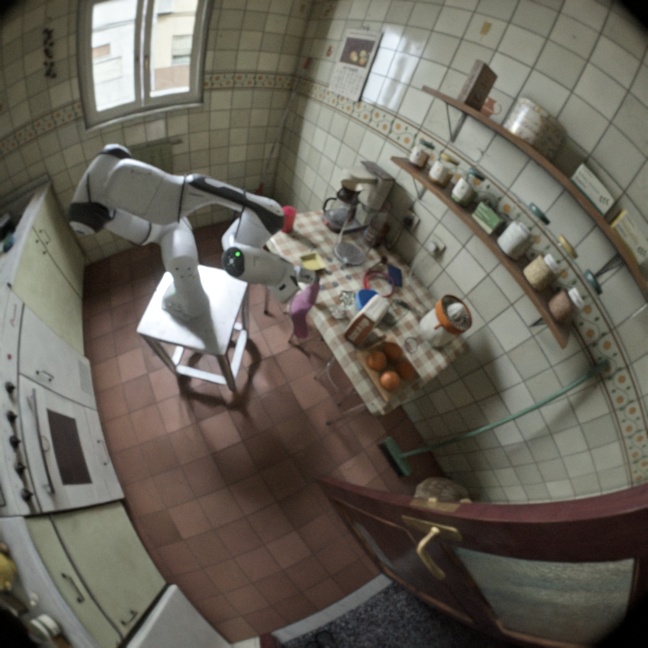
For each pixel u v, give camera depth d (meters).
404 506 0.420
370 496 0.575
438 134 0.732
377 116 0.918
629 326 0.340
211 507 0.982
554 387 0.635
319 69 1.027
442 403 1.215
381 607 0.747
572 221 0.453
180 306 0.863
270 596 0.735
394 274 1.071
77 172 0.936
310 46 0.967
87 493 0.553
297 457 1.251
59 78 0.376
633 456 0.270
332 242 1.104
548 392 0.661
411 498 0.436
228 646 0.395
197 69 0.919
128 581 0.384
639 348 0.306
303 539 0.987
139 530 0.768
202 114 1.187
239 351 1.371
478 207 0.622
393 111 0.839
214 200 0.452
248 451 1.208
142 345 1.354
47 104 0.442
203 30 0.683
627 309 0.342
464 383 1.053
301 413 1.397
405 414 1.529
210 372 1.394
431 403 1.293
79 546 0.313
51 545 0.200
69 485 0.474
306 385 1.498
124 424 1.073
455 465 1.220
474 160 0.667
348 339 0.842
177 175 1.474
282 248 1.012
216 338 0.902
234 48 0.871
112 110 0.810
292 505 1.092
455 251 0.899
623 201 0.269
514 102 0.428
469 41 0.392
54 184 0.859
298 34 0.924
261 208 0.513
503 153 0.563
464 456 1.141
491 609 0.198
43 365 0.637
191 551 0.799
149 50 0.626
